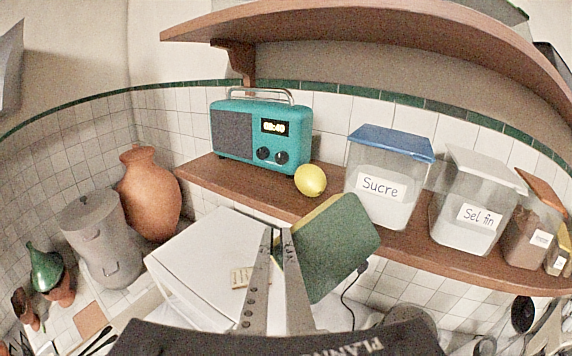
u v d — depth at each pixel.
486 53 0.184
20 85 0.378
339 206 0.184
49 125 0.630
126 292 0.673
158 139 0.987
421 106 0.385
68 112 0.710
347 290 0.714
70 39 0.561
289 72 0.516
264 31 0.362
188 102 0.758
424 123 0.396
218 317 0.414
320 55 0.457
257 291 0.097
